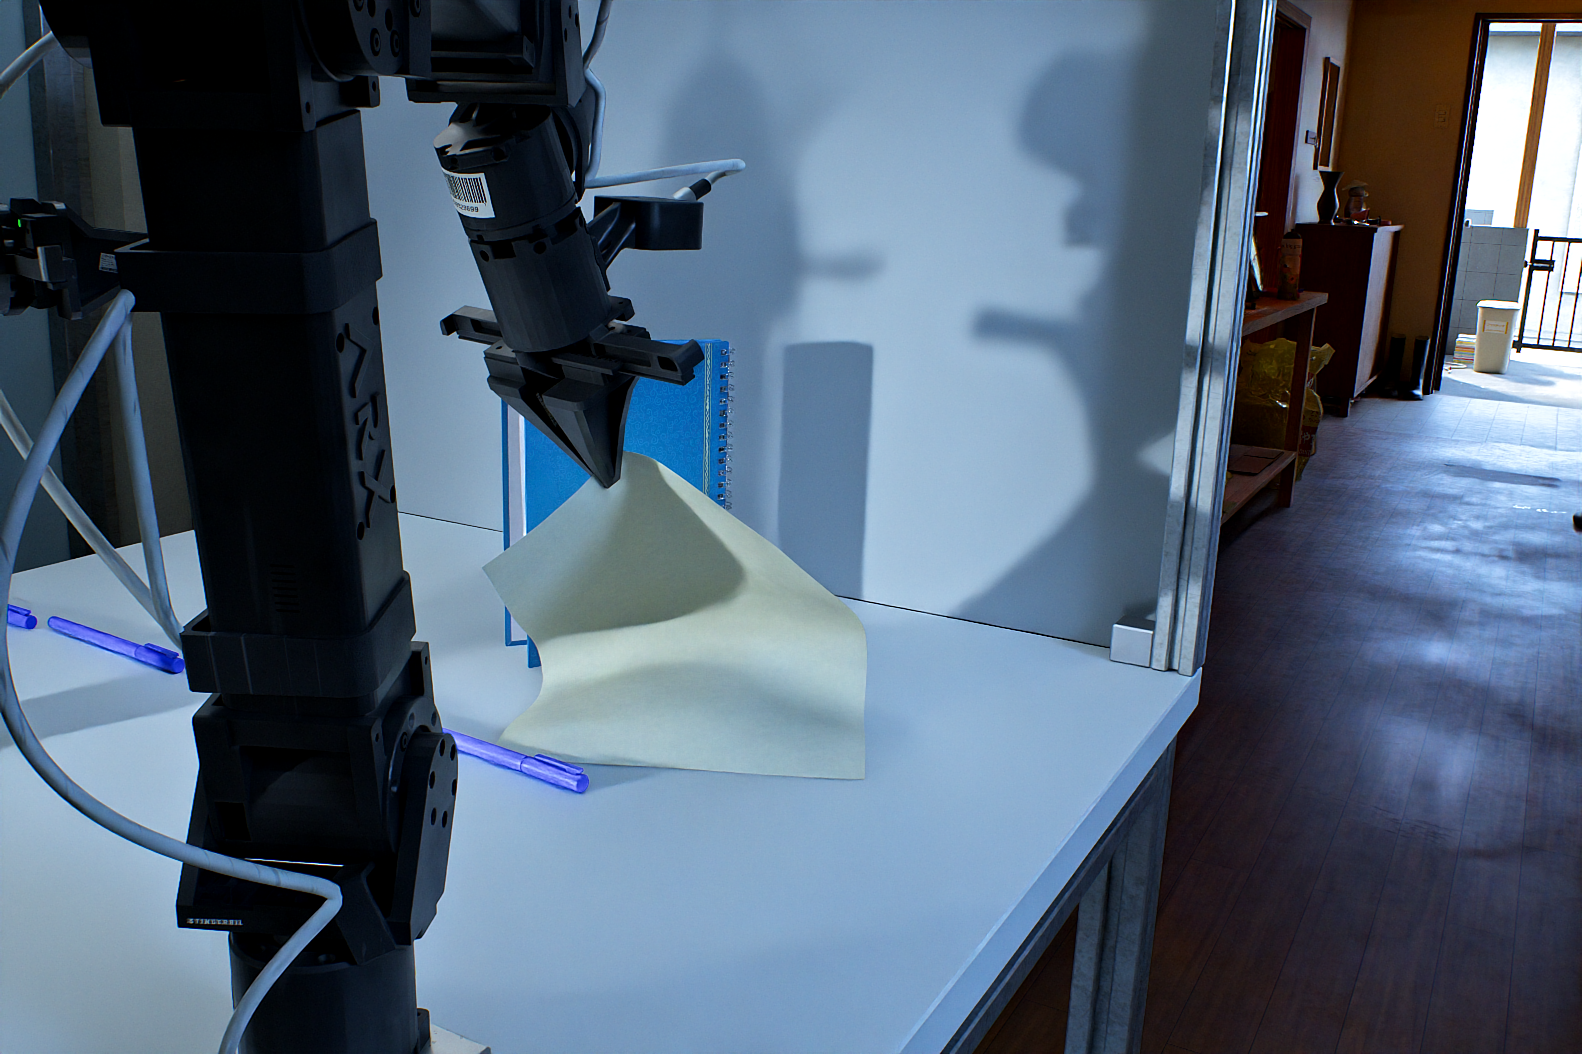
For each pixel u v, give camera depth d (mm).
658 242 720
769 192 1060
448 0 523
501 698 868
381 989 464
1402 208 7784
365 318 424
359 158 412
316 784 455
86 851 657
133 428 405
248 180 378
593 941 600
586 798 736
